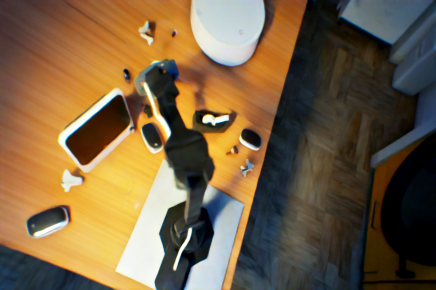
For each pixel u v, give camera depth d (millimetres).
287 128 2145
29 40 991
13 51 968
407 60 2420
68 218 872
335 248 1969
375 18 2385
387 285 1690
